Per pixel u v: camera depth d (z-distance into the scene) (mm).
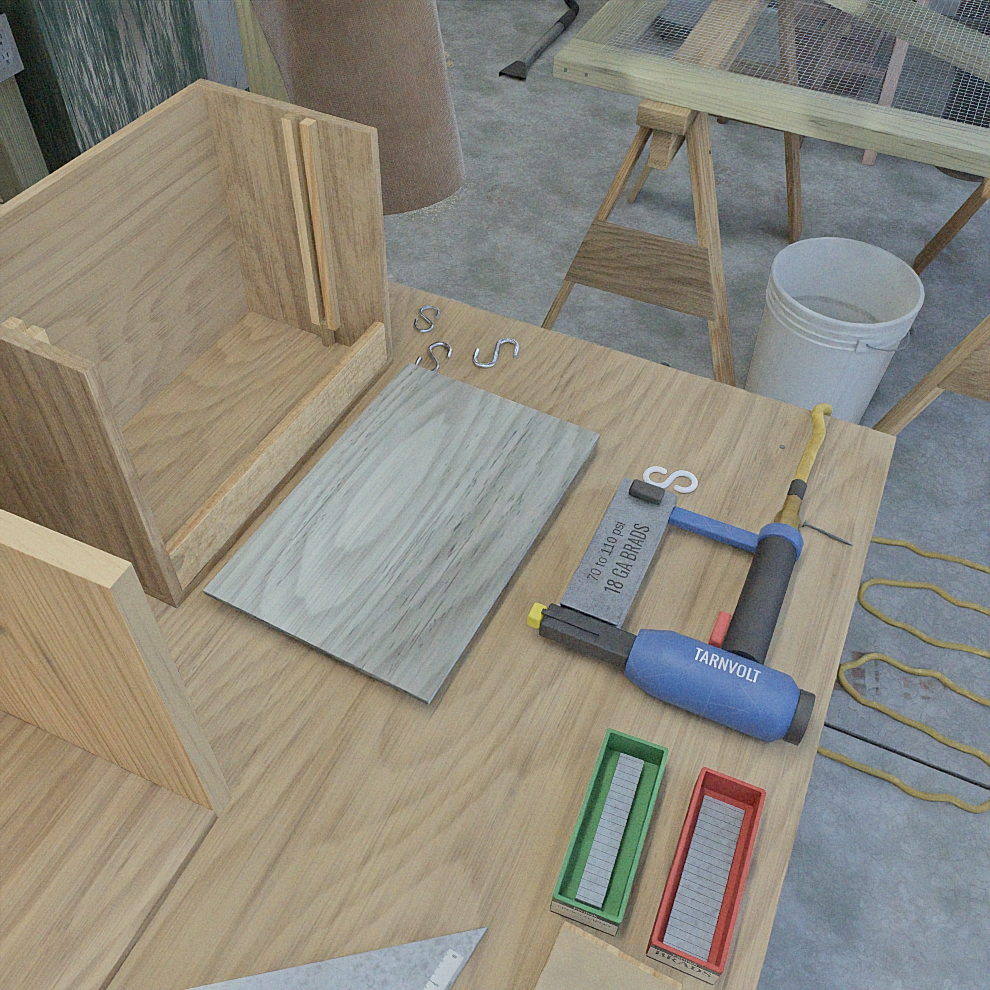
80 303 871
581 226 2681
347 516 895
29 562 523
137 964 659
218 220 1005
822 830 1550
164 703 595
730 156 2952
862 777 1612
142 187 889
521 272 2533
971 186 2867
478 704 796
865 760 1633
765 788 753
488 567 859
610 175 2863
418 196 1108
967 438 2155
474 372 1070
